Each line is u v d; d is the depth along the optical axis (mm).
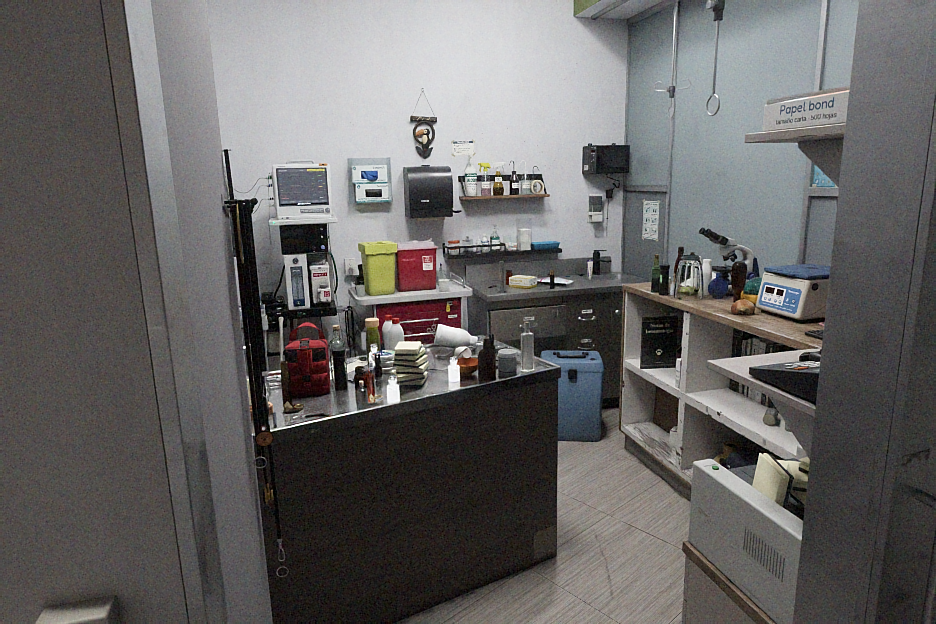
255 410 1643
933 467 872
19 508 608
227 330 1381
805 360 1267
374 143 4062
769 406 2828
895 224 845
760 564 1254
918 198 791
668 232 4079
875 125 863
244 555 1364
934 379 837
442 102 4123
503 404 2405
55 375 592
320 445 2042
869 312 896
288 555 2054
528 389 2456
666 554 2704
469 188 4186
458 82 4124
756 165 3250
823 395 989
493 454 2424
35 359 584
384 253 3762
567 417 3832
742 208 3379
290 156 3943
